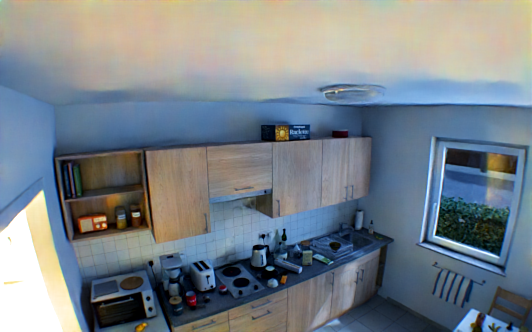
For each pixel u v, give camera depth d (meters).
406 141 2.876
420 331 2.612
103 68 0.772
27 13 0.309
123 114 1.988
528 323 1.727
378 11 0.403
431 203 2.793
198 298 2.124
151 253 2.261
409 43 0.567
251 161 2.268
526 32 0.358
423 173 2.736
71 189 1.749
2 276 3.238
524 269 1.812
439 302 2.619
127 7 0.368
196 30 0.508
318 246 3.019
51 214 1.400
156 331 1.777
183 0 0.367
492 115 2.029
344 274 2.789
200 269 2.288
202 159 2.044
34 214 1.234
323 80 1.198
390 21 0.443
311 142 2.575
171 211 1.980
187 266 2.457
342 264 2.677
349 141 2.852
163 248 2.312
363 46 0.623
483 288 2.175
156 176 1.884
